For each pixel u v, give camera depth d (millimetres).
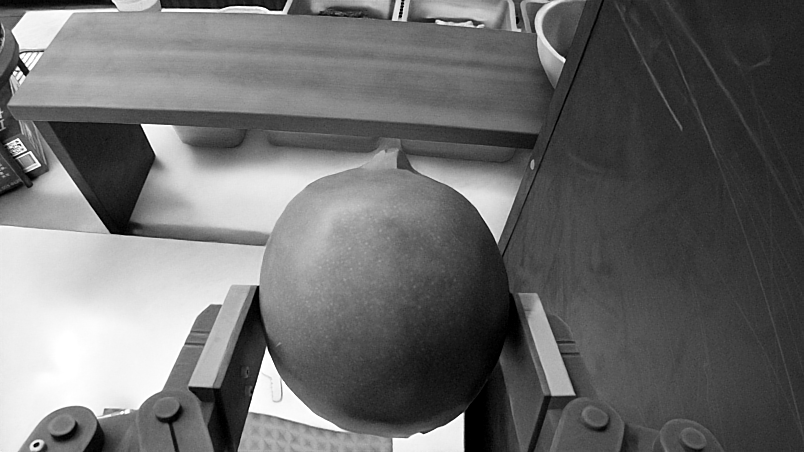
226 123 425
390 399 107
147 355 469
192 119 423
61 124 457
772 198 131
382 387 105
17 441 412
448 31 491
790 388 117
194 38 468
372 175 121
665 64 197
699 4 171
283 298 110
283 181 655
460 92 442
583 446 88
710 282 159
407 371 105
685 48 181
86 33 470
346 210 110
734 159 150
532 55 478
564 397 100
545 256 354
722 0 156
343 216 109
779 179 129
